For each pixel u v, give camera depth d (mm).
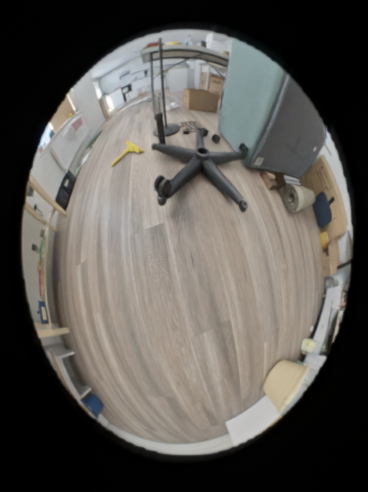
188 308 326
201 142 453
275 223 420
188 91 557
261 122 231
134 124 690
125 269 349
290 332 258
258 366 236
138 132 612
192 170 389
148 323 306
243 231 399
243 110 281
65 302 251
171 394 212
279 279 347
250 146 382
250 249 381
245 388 198
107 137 683
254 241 390
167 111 761
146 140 559
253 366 241
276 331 280
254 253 377
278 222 424
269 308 316
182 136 564
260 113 201
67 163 398
